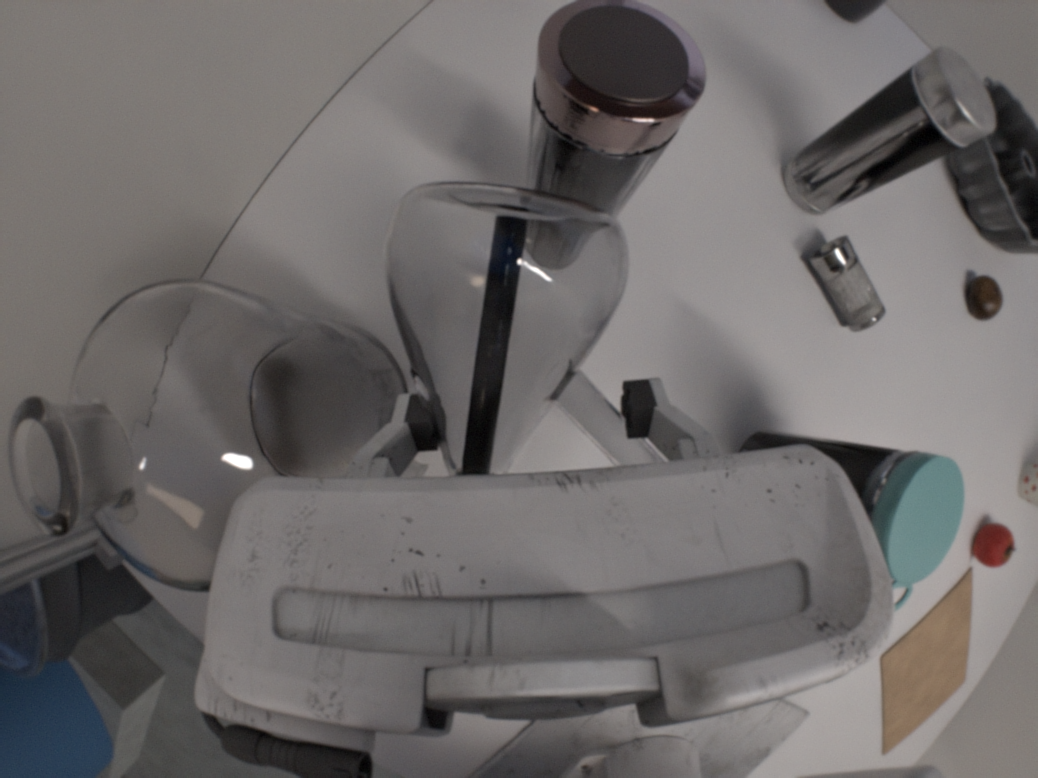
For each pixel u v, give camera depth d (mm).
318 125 360
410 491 122
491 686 72
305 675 82
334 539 111
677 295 365
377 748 364
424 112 361
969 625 369
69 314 224
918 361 368
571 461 364
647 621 91
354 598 100
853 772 58
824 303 366
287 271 361
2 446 193
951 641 368
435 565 105
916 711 369
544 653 88
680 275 364
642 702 99
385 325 362
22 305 176
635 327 364
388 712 76
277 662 83
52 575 350
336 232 361
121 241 242
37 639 305
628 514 112
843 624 73
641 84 131
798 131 365
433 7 360
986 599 374
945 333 369
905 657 368
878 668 371
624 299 364
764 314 366
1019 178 288
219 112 255
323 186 360
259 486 126
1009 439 372
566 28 130
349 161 360
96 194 196
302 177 360
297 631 93
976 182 314
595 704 82
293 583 101
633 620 92
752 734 358
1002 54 263
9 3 62
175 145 237
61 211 175
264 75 267
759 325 366
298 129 352
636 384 162
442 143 361
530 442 364
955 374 369
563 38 130
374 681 82
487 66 361
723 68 364
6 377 181
